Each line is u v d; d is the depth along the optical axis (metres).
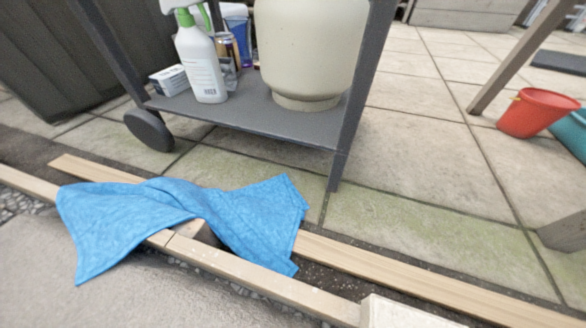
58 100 0.628
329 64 0.367
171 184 0.397
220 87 0.460
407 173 0.539
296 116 0.454
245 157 0.568
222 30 0.671
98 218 0.285
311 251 0.361
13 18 0.513
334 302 0.223
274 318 0.258
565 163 0.587
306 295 0.227
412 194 0.490
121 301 0.245
